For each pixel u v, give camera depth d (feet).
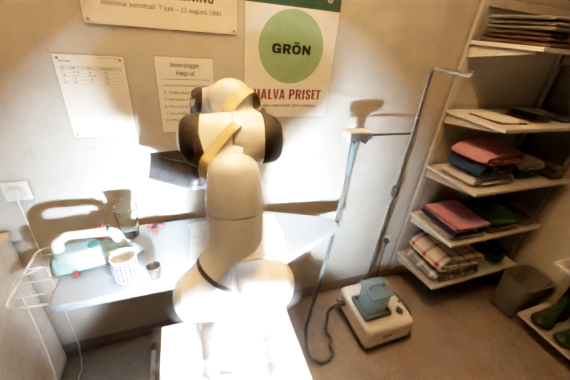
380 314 5.655
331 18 3.928
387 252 7.083
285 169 4.886
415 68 4.791
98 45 3.225
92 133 3.618
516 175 5.659
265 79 4.025
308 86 4.291
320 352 5.661
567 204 6.198
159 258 3.636
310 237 4.262
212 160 1.741
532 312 6.346
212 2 3.380
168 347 2.716
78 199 3.964
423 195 6.487
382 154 5.470
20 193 3.604
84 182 3.883
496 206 6.575
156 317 5.517
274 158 1.974
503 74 5.529
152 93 3.643
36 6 2.904
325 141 4.887
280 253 3.906
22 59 3.064
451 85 5.227
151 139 3.909
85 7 3.023
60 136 3.528
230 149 1.789
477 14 4.657
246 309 1.918
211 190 1.682
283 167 4.853
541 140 6.400
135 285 3.251
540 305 6.541
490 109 5.706
